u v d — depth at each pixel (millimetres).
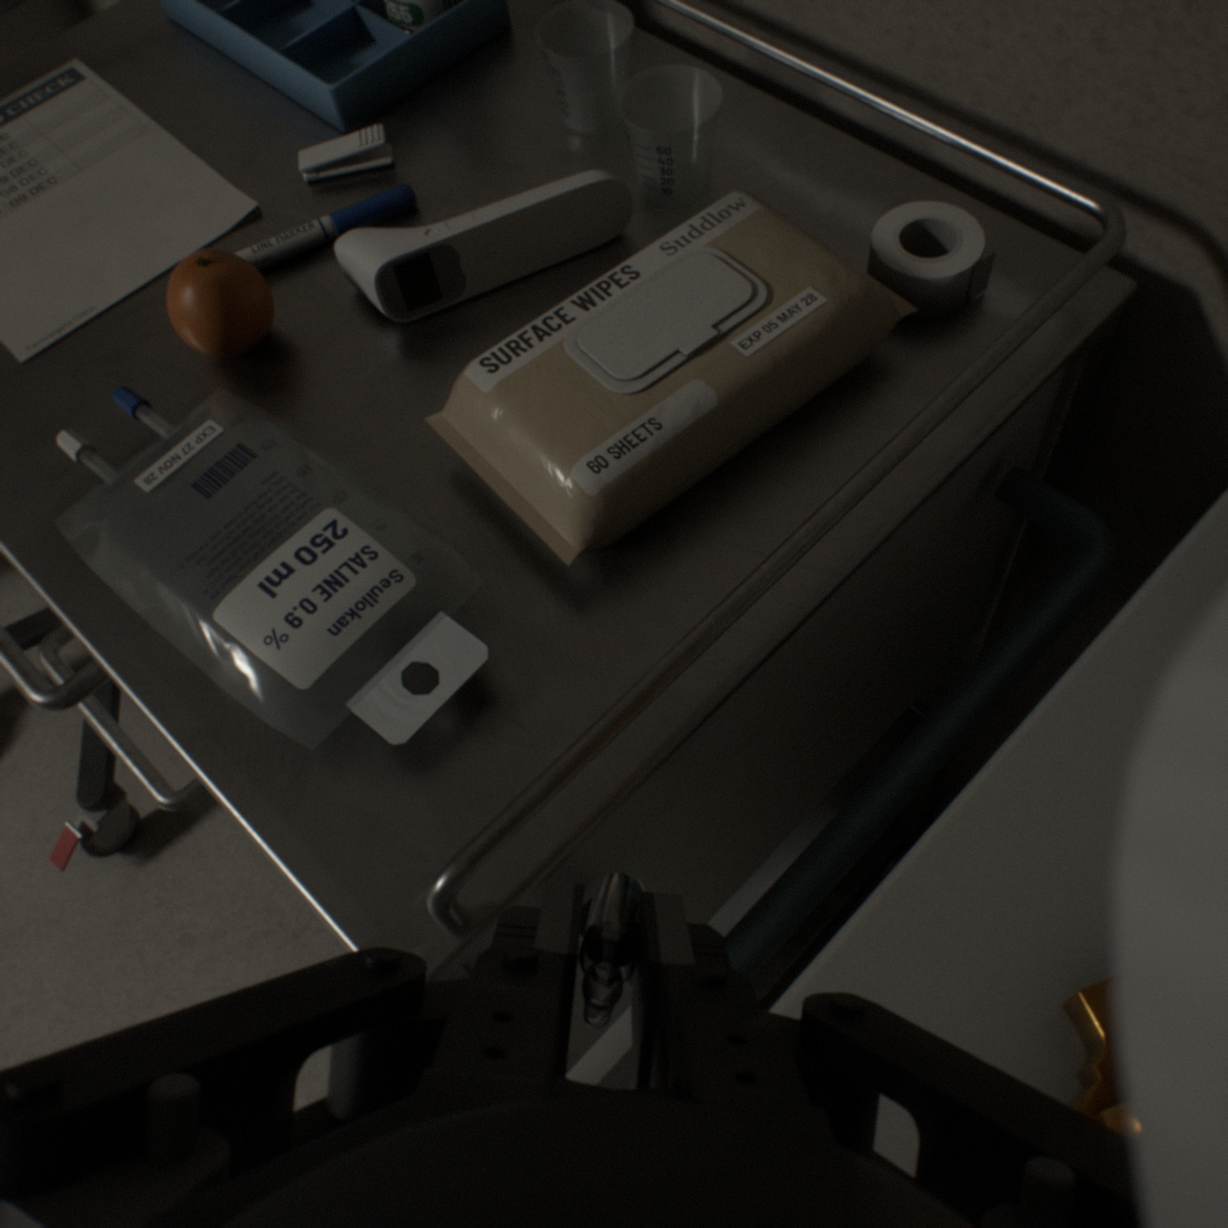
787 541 434
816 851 484
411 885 419
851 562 473
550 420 464
